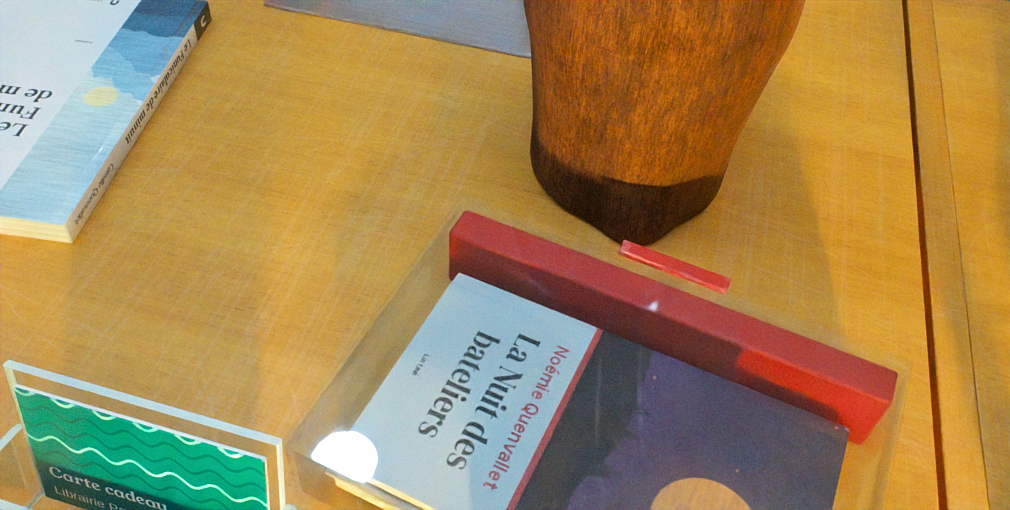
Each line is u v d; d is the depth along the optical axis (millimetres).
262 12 586
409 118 516
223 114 514
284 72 543
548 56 407
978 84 591
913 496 362
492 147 501
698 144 413
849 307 430
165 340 404
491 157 496
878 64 568
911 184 491
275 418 378
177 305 418
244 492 271
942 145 546
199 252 441
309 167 485
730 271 443
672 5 357
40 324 408
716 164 441
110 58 523
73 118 485
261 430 374
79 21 547
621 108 396
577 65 392
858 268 447
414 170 486
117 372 391
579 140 426
